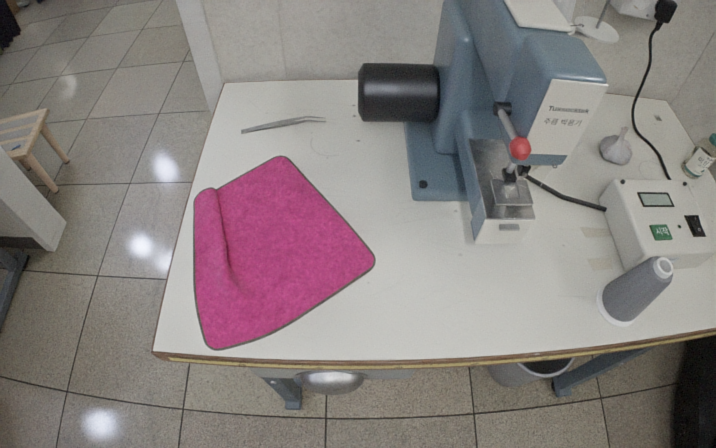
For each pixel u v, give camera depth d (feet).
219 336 1.592
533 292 1.714
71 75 6.869
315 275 1.759
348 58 2.493
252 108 2.397
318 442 3.481
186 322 1.630
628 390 3.645
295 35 2.346
